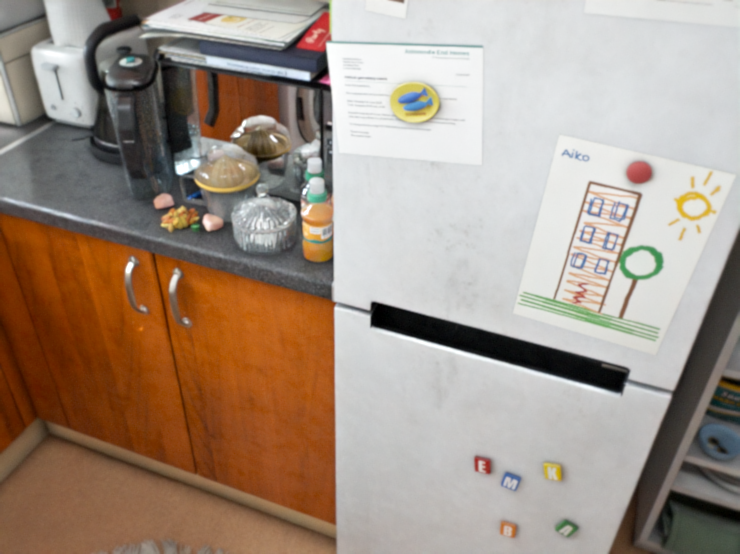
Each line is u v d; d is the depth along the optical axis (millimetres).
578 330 1040
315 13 1395
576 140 880
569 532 1289
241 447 1661
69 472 1992
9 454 1967
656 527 1763
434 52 883
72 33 1586
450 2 842
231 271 1300
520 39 837
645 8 769
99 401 1780
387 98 943
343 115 982
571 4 795
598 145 873
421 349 1179
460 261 1049
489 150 931
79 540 1824
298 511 1726
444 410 1241
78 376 1750
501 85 876
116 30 1458
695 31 764
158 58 1589
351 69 938
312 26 1325
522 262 1010
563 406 1135
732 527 1706
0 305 1699
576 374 1140
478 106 902
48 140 1638
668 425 1767
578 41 814
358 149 1004
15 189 1457
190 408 1647
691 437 1539
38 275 1573
